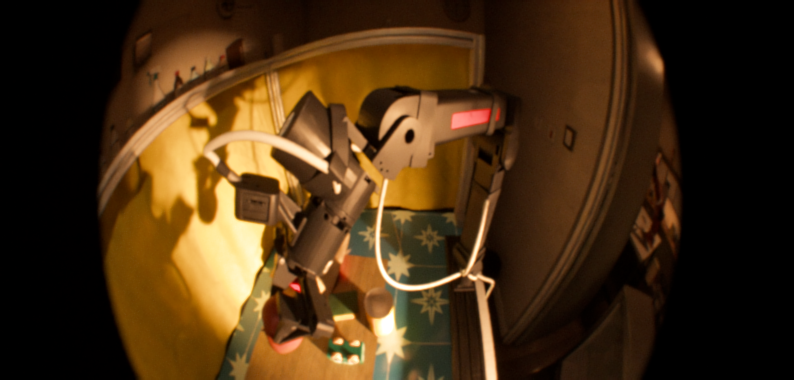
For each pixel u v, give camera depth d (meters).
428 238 0.725
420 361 0.412
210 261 0.377
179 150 0.257
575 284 0.631
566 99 0.575
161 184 0.197
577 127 0.522
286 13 1.316
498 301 1.284
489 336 0.431
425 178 0.775
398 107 0.168
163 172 0.204
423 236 0.734
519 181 1.134
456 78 0.581
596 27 0.236
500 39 1.211
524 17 0.783
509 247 1.239
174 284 0.216
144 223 0.133
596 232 0.460
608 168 0.354
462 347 0.399
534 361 0.884
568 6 0.361
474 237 0.410
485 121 0.251
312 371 0.384
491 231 1.626
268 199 0.145
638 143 0.212
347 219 0.189
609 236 0.456
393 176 0.189
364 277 0.614
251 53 1.023
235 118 0.472
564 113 0.608
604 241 0.473
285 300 0.147
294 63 0.604
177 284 0.228
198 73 0.584
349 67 0.598
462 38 0.471
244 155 0.536
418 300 0.546
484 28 1.510
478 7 1.412
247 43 0.950
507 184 1.329
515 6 0.848
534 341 1.001
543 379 0.746
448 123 0.213
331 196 0.175
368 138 0.199
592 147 0.432
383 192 0.276
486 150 0.331
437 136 0.212
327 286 0.555
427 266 0.634
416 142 0.186
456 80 0.585
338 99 0.669
